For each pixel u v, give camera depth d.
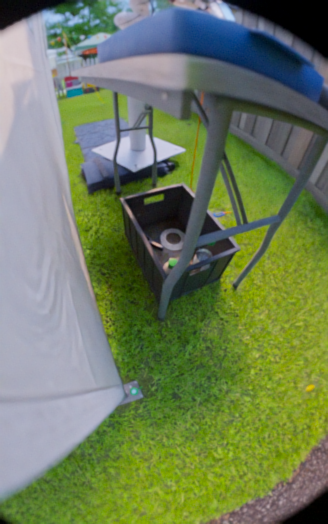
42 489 0.355
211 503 0.335
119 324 0.711
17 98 0.170
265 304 0.746
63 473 0.413
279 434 0.464
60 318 0.202
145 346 0.661
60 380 0.136
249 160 1.396
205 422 0.529
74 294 0.326
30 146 0.238
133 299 0.754
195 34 0.057
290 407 0.497
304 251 0.898
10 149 0.148
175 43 0.066
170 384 0.605
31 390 0.089
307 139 0.926
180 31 0.056
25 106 0.216
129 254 0.873
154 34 0.071
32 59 0.271
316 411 0.474
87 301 0.453
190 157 1.331
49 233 0.268
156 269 0.630
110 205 1.022
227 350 0.652
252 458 0.430
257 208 1.042
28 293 0.138
